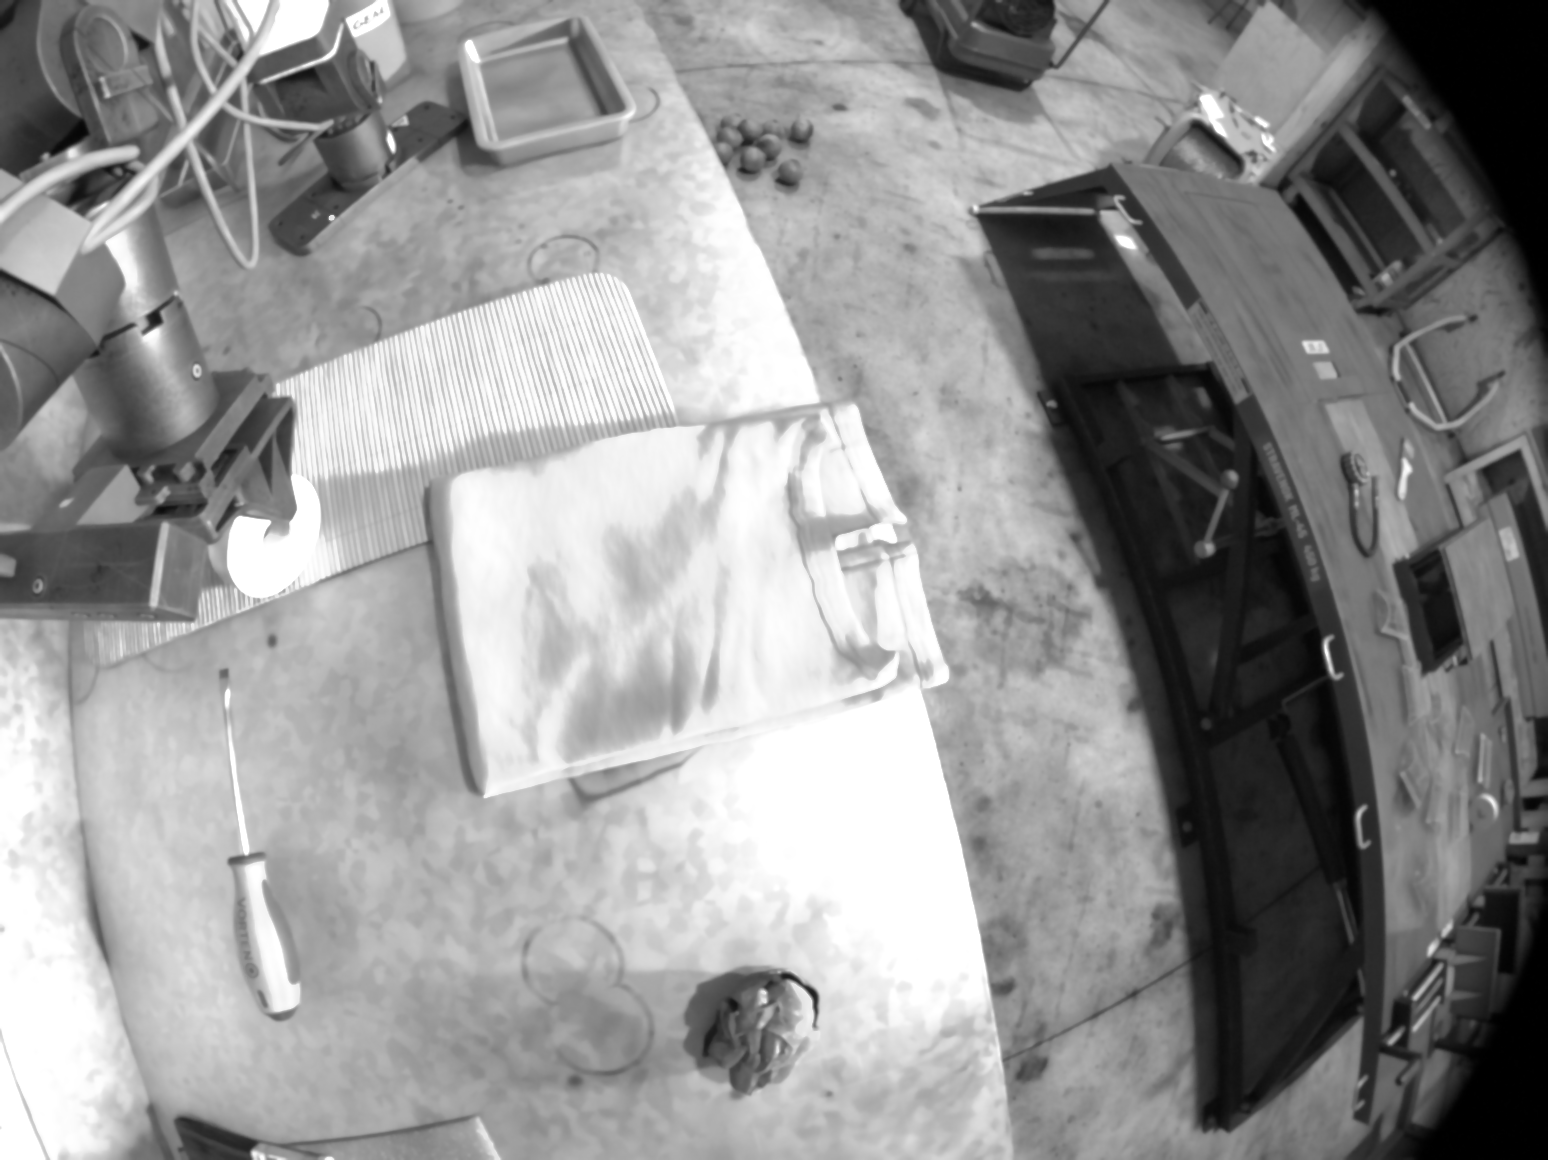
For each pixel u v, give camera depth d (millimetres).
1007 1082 1047
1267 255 889
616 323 401
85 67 100
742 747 345
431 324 403
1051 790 1192
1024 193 1280
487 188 440
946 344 1430
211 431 217
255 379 246
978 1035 304
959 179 1576
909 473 1349
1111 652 1256
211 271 432
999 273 1489
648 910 325
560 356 395
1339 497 760
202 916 319
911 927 321
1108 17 1982
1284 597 1282
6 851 254
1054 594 1287
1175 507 1295
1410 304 1381
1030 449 1366
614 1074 303
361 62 330
